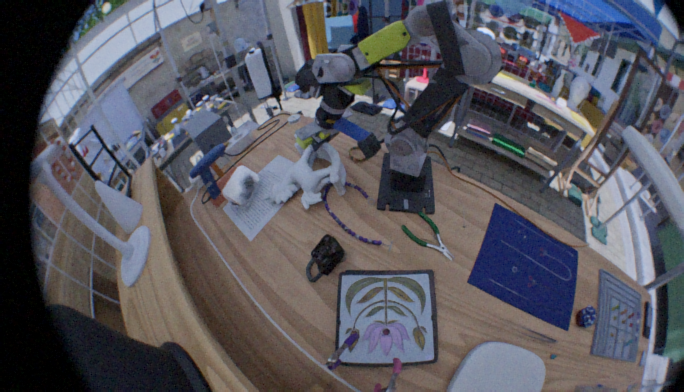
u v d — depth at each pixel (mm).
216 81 2265
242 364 224
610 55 759
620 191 1355
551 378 174
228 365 98
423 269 346
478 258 349
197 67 2074
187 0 834
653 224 848
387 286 306
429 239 382
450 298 311
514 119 2111
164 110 1699
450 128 1885
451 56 188
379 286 307
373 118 1992
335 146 557
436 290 322
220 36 602
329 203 438
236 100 2801
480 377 199
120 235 156
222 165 533
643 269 622
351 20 1995
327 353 258
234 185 399
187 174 1649
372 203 436
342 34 2239
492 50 166
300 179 429
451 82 222
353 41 1606
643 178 1421
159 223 178
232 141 551
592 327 207
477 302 301
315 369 239
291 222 410
